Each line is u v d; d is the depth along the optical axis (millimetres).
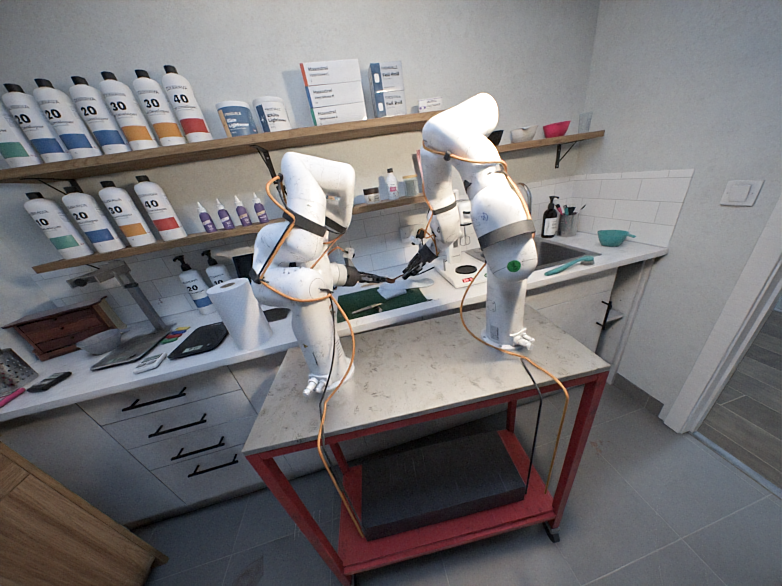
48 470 882
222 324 1019
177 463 1002
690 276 1038
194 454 1003
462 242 1462
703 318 1027
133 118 843
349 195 613
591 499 1033
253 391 942
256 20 903
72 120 816
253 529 1115
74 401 761
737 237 881
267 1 889
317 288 512
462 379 572
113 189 899
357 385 604
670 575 817
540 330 689
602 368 542
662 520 941
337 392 593
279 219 1106
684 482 1034
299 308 500
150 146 887
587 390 594
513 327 616
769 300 869
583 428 636
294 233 500
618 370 1465
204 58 912
